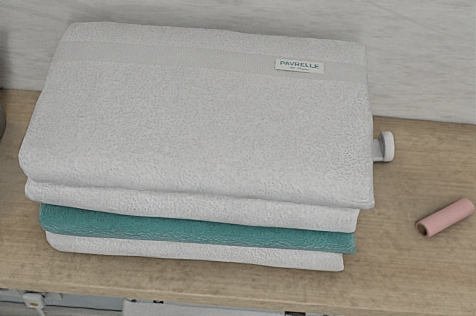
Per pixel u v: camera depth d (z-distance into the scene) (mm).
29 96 702
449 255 600
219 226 526
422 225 601
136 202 500
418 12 582
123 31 551
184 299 576
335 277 581
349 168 468
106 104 497
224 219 503
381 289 576
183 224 526
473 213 630
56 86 510
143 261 584
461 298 573
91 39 541
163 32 554
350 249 535
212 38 551
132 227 528
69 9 610
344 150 478
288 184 465
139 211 505
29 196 508
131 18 613
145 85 510
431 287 579
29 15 620
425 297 573
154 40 545
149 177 469
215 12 600
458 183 651
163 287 569
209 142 477
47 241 593
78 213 530
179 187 473
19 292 1192
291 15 596
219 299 570
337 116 498
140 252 565
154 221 526
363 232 612
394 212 627
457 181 653
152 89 508
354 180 464
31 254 584
